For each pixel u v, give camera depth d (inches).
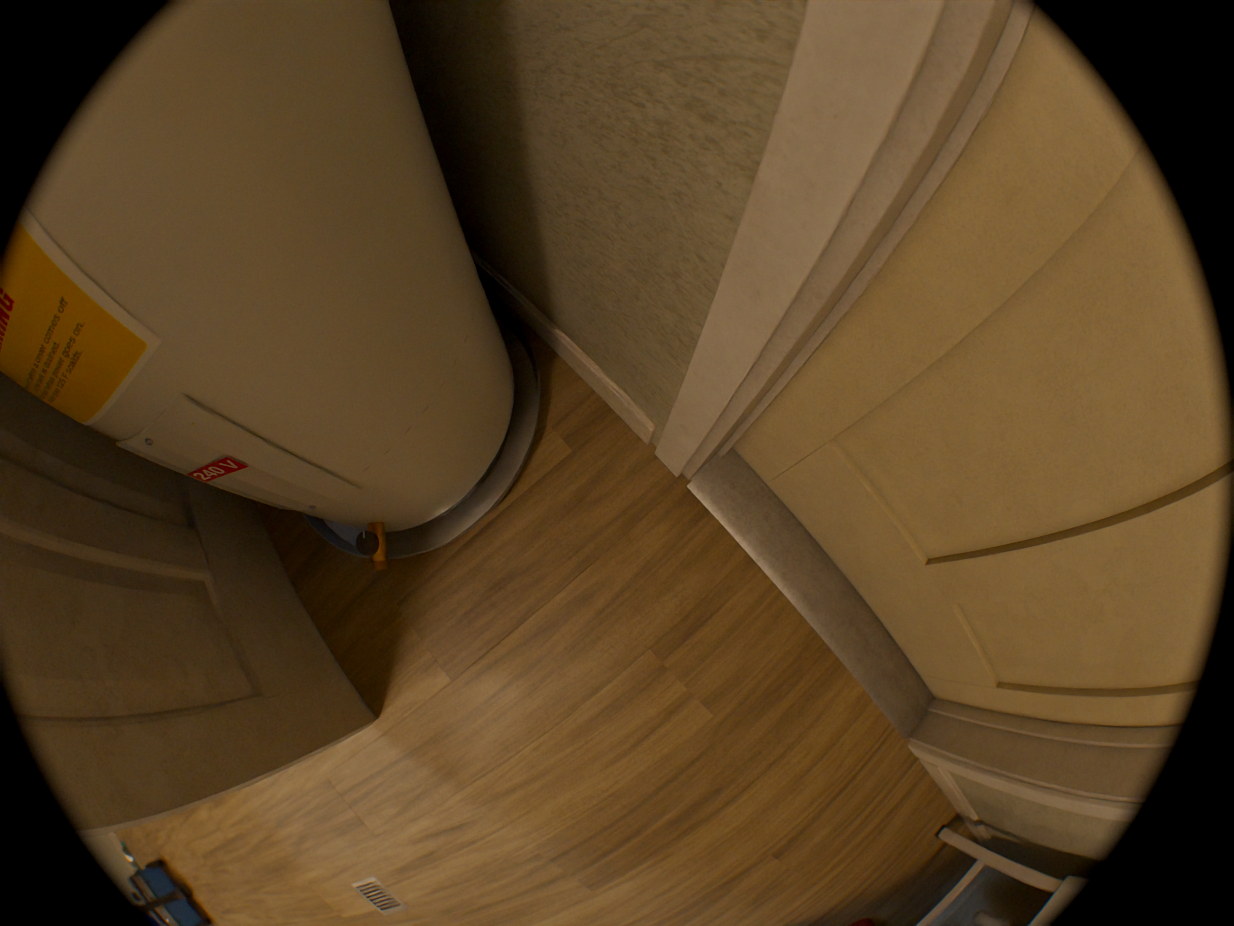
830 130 5.03
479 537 27.20
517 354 31.13
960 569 14.42
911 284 9.48
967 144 4.36
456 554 26.85
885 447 16.05
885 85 3.26
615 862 20.01
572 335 27.02
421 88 14.85
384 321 11.63
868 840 18.77
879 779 20.83
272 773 11.42
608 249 15.94
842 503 21.10
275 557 25.58
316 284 8.26
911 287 9.56
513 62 9.57
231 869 13.62
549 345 31.42
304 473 13.03
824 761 21.94
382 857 18.98
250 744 11.16
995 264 6.20
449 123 16.45
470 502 27.78
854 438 17.69
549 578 26.43
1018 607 11.52
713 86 6.38
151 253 3.31
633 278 16.19
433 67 12.39
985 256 6.36
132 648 7.41
